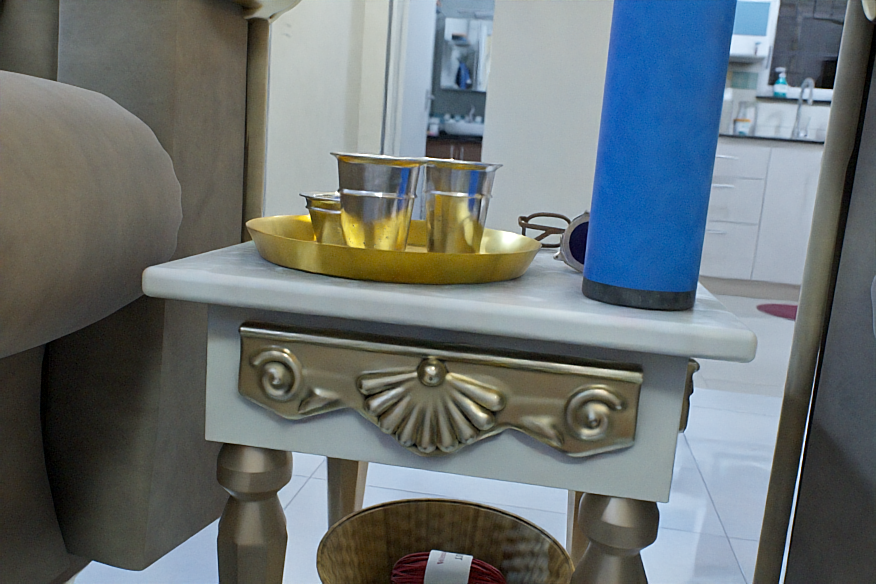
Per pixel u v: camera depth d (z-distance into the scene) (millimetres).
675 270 527
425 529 883
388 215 580
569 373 529
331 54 4254
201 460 890
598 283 546
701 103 508
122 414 801
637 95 513
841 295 711
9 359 728
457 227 667
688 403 563
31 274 507
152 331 790
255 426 585
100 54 765
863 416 693
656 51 503
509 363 532
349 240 590
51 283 531
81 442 818
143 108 761
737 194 4101
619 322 497
